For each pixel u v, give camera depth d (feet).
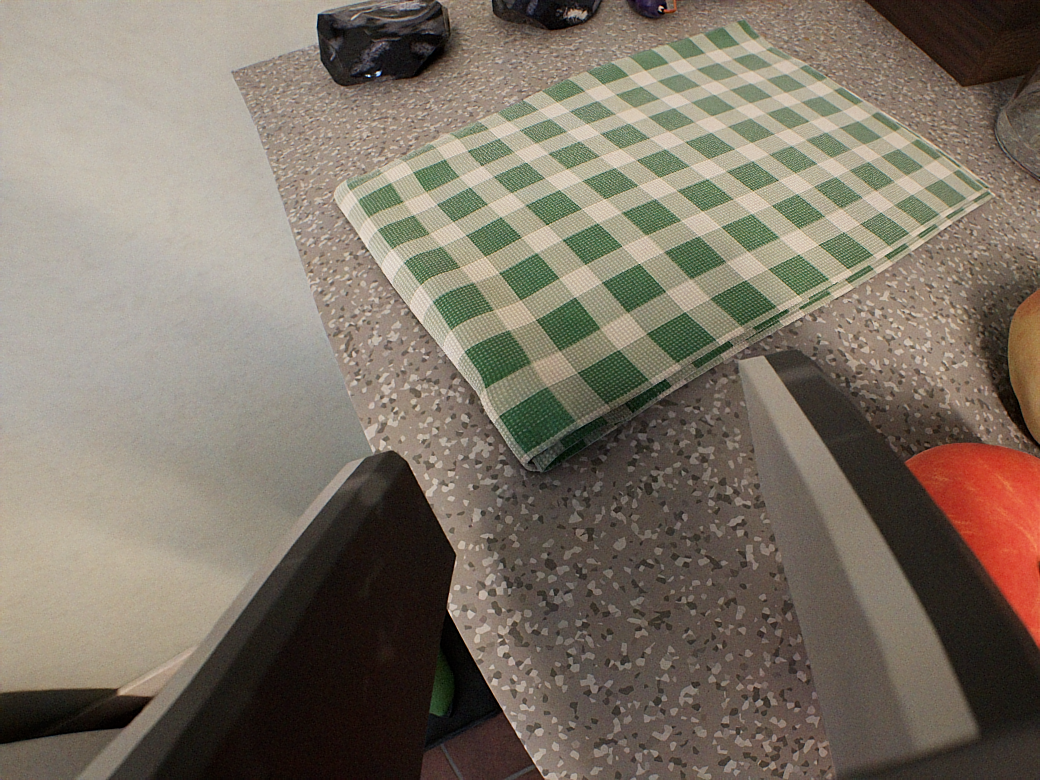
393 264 0.758
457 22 1.147
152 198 1.256
